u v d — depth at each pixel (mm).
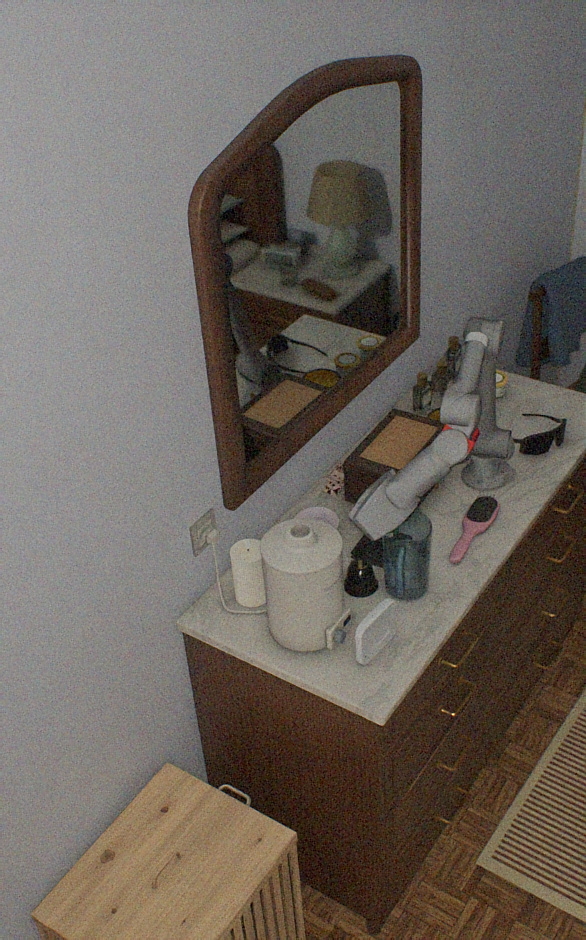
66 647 2039
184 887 2164
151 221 1878
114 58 1691
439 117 2643
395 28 2352
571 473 2719
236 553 2258
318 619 2140
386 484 2129
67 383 1824
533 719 3134
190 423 2156
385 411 2887
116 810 2362
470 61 2690
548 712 3151
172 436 2119
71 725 2128
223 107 1947
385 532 2117
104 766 2270
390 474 2147
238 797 2588
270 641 2231
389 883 2479
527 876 2743
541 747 3056
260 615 2291
